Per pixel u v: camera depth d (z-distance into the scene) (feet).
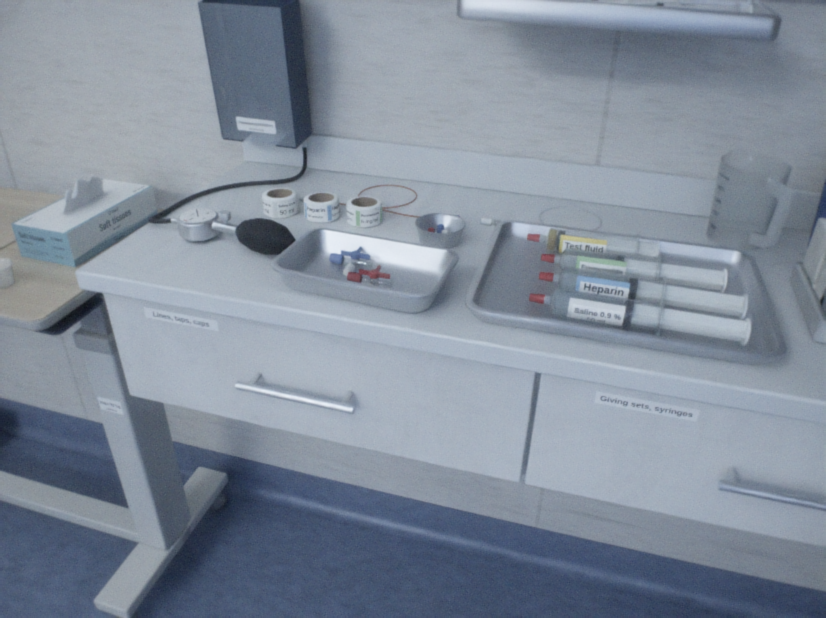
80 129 4.232
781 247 3.066
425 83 3.455
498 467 2.727
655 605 4.684
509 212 3.352
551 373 2.333
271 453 5.295
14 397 5.951
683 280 2.621
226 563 4.938
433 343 2.414
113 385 3.839
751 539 4.356
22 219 3.480
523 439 2.614
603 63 3.159
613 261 2.674
